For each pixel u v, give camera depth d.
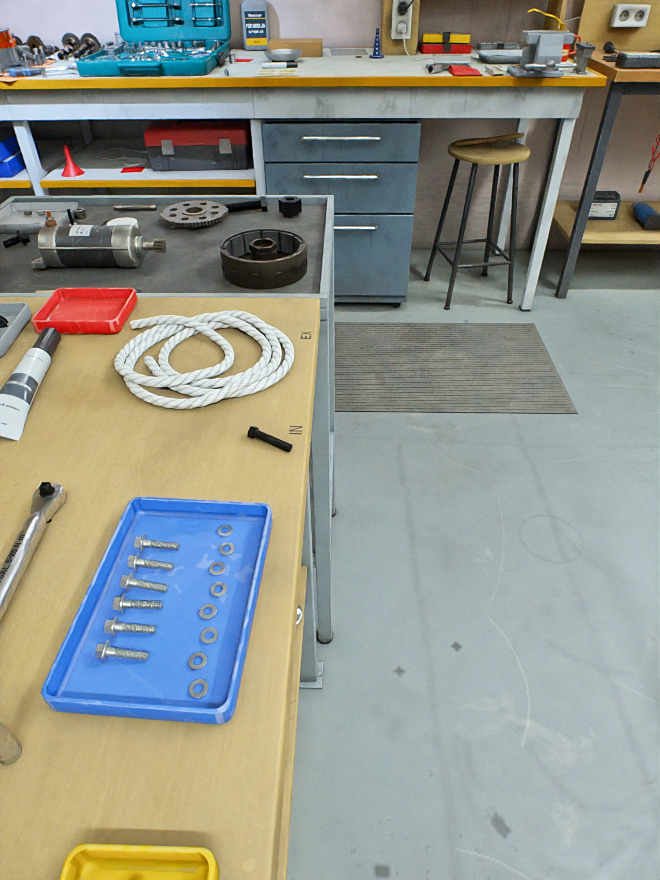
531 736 1.195
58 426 0.538
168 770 0.313
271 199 1.105
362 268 2.437
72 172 2.278
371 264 2.424
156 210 1.092
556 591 1.462
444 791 1.118
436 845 1.051
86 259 0.869
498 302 2.637
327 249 0.910
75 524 0.447
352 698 1.259
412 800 1.107
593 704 1.244
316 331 0.668
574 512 1.664
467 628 1.385
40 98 2.051
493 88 1.998
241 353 0.631
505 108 2.036
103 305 0.712
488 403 2.052
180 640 0.368
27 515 0.454
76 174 2.283
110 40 2.529
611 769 1.145
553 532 1.608
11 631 0.377
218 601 0.390
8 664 0.359
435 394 2.095
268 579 0.407
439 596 1.454
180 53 2.200
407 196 2.241
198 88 2.020
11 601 0.394
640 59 2.035
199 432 0.530
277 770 0.313
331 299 1.218
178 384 0.566
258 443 0.517
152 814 0.297
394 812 1.092
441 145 2.773
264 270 0.816
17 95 2.046
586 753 1.168
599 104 2.642
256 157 2.182
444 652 1.339
